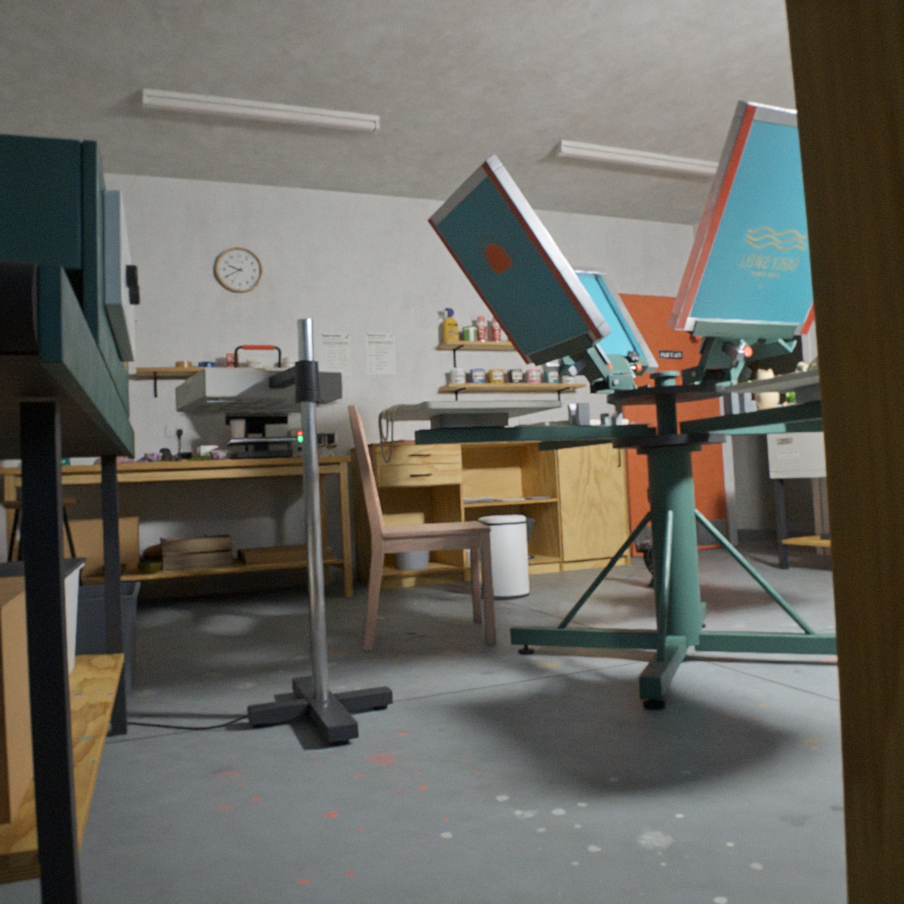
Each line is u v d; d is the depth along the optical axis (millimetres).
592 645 2640
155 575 4009
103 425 1223
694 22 3422
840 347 112
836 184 112
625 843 1288
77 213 1040
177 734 2000
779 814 1357
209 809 1510
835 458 114
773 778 1520
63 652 879
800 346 6982
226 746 1891
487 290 2563
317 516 2116
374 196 5361
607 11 3318
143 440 4715
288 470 4297
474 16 3316
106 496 2032
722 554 5571
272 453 4380
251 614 3932
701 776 1555
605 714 2005
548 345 2482
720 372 2359
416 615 3678
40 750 862
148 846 1353
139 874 1250
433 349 5453
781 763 1595
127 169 4691
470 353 5555
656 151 4842
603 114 4305
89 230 1044
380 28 3371
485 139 4564
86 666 1877
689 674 2351
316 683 2090
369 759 1760
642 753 1707
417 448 4734
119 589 2029
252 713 2010
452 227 2479
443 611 3754
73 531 4031
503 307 2552
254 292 5018
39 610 872
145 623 3786
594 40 3545
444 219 2486
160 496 4732
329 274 5210
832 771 1532
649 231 6200
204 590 4780
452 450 4817
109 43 3345
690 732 1826
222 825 1433
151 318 4774
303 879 1219
